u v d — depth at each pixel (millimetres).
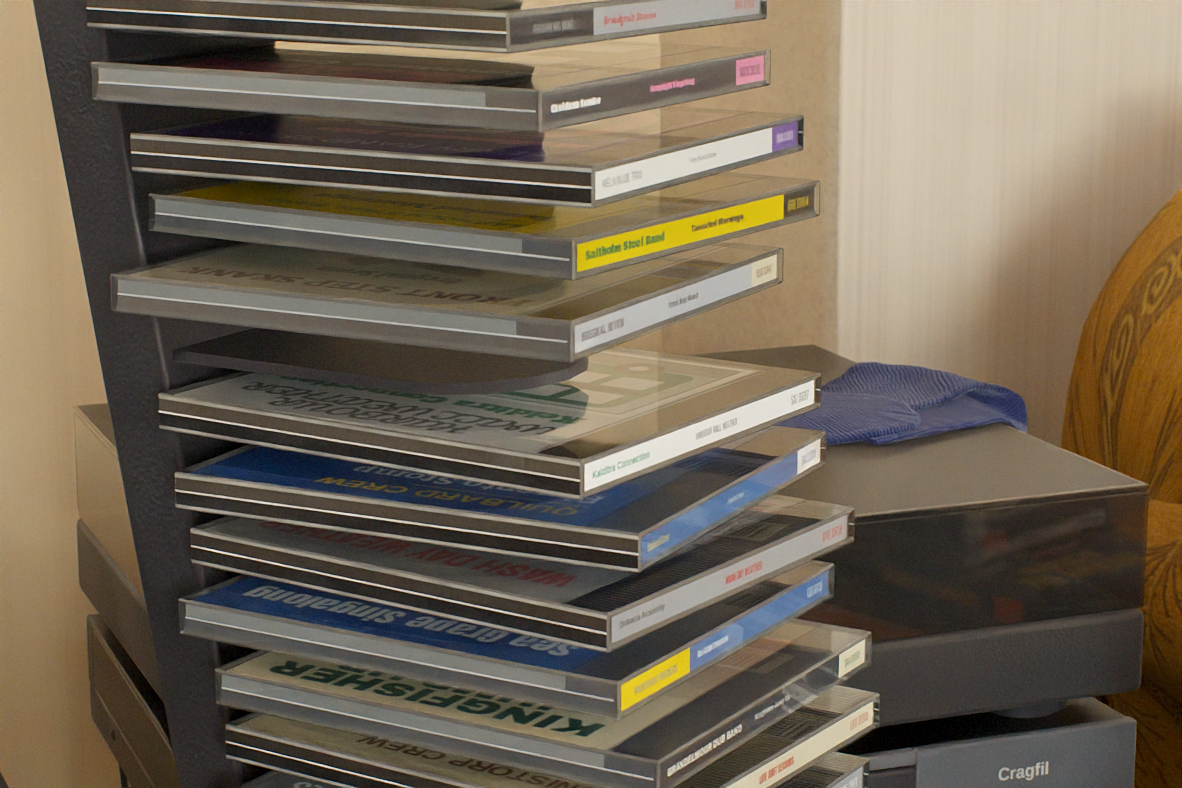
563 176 656
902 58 1988
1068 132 2052
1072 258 2076
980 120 2023
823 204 2019
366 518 707
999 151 2034
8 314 2141
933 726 1238
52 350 2159
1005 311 2065
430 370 735
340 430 711
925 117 2005
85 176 761
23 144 2117
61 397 2170
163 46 769
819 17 1999
